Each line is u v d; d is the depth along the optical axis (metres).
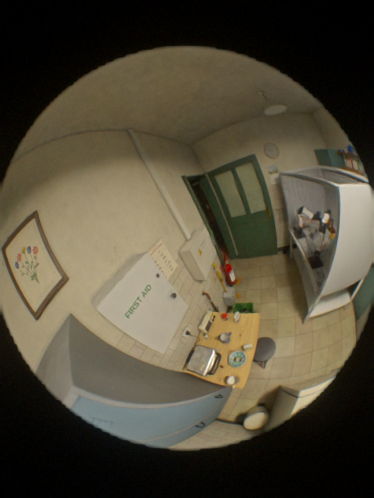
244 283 2.071
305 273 1.130
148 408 0.076
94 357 0.161
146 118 0.583
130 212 0.659
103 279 0.469
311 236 1.012
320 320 0.555
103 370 0.133
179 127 0.973
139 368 0.323
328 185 0.231
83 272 0.389
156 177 0.848
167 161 1.063
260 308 1.457
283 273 1.654
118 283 0.405
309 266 0.788
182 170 1.289
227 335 0.820
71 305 0.297
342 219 0.185
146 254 0.546
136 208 0.700
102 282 0.461
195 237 1.058
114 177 0.570
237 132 1.230
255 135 1.116
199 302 1.099
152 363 0.526
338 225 0.230
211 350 0.701
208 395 0.253
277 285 1.567
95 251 0.458
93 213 0.462
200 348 0.758
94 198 0.465
